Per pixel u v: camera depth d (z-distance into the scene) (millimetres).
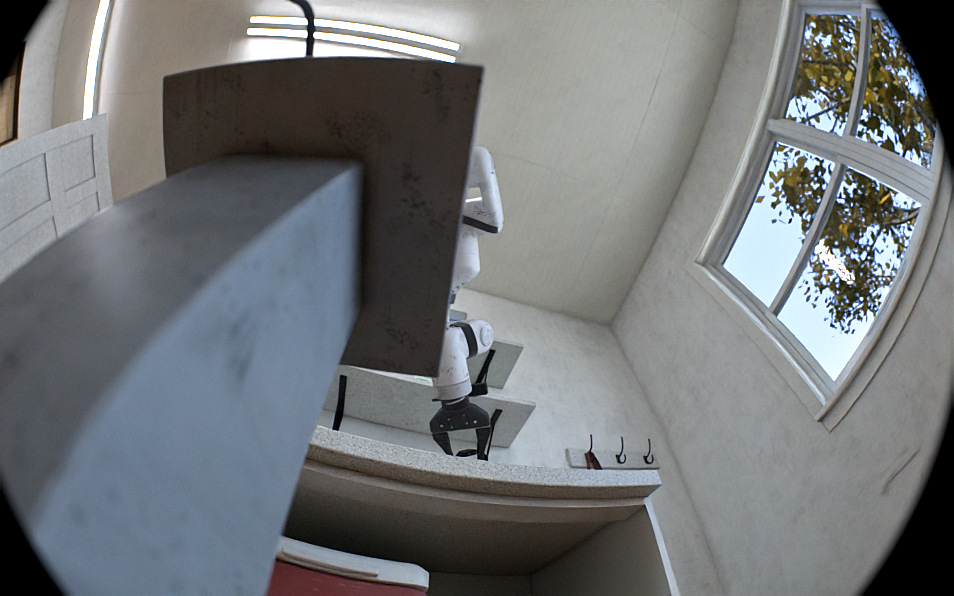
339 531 626
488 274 2199
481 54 1560
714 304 1456
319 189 129
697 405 1394
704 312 1516
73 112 1370
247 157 175
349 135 181
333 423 1068
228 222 93
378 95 171
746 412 1091
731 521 930
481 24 1475
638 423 1586
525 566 756
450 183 197
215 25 1338
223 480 66
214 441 65
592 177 1886
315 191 126
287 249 104
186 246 76
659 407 1661
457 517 560
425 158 189
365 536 632
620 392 1773
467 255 745
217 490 63
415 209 204
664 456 1414
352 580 392
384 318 243
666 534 1025
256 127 175
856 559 299
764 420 984
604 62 1551
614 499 544
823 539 483
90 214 1188
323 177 145
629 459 1339
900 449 334
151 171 1759
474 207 744
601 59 1544
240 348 79
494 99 1682
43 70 924
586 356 1985
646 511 530
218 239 82
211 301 64
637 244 2090
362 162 184
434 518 563
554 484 504
